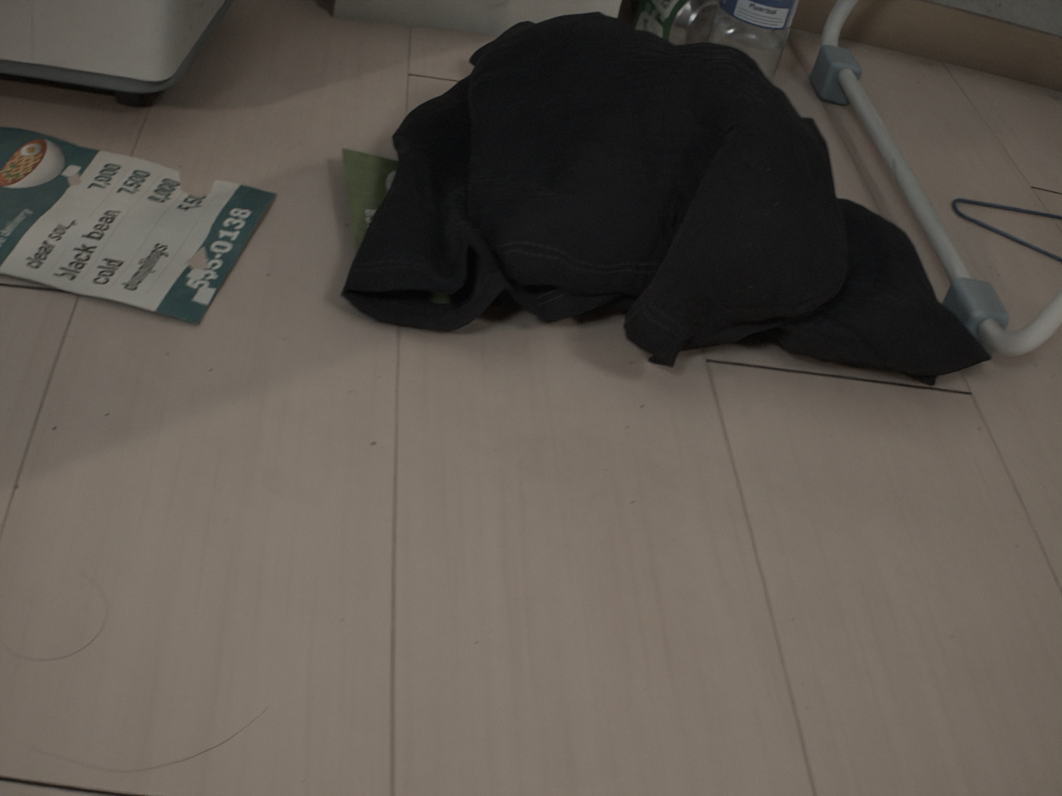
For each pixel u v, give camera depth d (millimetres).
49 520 541
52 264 678
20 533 531
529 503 617
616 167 697
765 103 674
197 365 642
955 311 796
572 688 536
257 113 851
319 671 514
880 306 713
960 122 1112
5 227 685
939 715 564
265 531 567
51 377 611
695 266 658
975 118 1129
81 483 563
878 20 1192
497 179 722
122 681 487
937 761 543
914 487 690
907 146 1039
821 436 707
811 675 569
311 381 652
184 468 585
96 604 513
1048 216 999
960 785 534
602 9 1024
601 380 703
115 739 465
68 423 590
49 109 805
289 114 859
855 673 575
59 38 750
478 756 499
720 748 527
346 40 966
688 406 702
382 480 608
